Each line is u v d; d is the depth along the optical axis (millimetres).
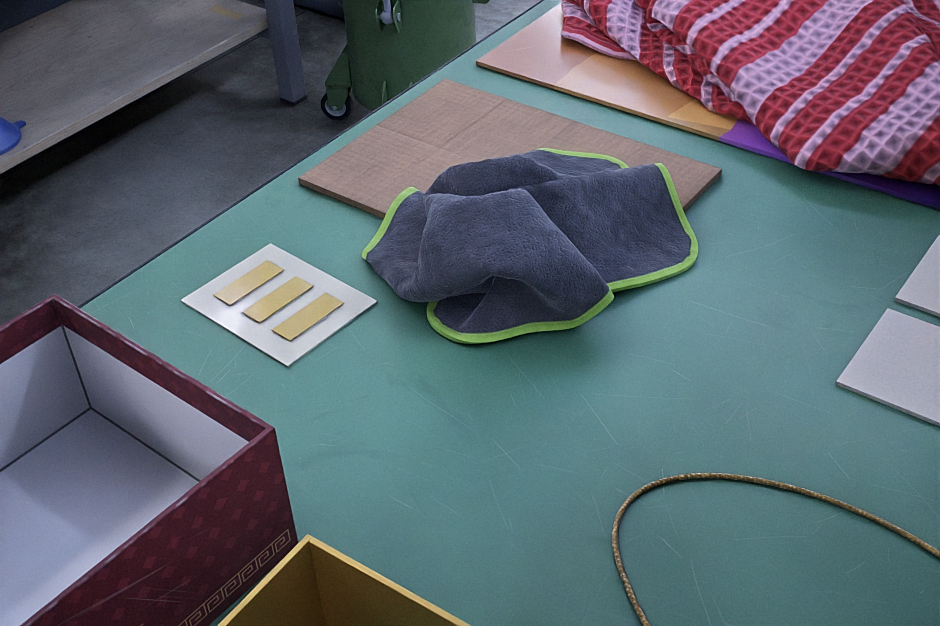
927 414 448
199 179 2119
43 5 2382
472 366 483
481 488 430
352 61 2105
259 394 474
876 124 566
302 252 550
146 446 450
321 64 2452
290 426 459
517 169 518
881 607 383
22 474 442
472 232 482
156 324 512
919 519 411
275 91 2368
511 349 490
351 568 316
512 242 476
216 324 510
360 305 515
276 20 2205
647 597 390
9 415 437
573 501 423
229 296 522
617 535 409
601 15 686
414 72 2044
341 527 418
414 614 310
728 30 629
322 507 426
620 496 424
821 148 570
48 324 435
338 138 630
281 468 386
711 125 619
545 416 458
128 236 1987
